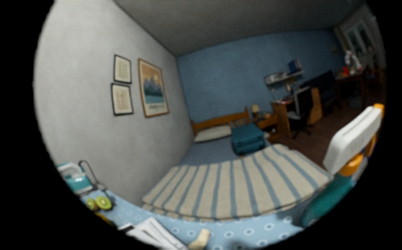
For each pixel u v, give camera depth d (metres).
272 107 2.041
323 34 2.118
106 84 0.554
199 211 0.249
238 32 2.086
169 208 0.260
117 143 0.480
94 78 0.444
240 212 0.208
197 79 2.357
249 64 2.278
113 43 0.664
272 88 2.137
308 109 1.212
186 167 0.790
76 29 0.240
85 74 0.365
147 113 0.973
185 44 2.072
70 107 0.211
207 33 1.896
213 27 1.750
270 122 1.677
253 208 0.212
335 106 1.317
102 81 0.518
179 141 1.416
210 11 1.331
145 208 0.234
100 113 0.437
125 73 0.796
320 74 1.989
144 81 1.083
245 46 2.353
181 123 1.734
